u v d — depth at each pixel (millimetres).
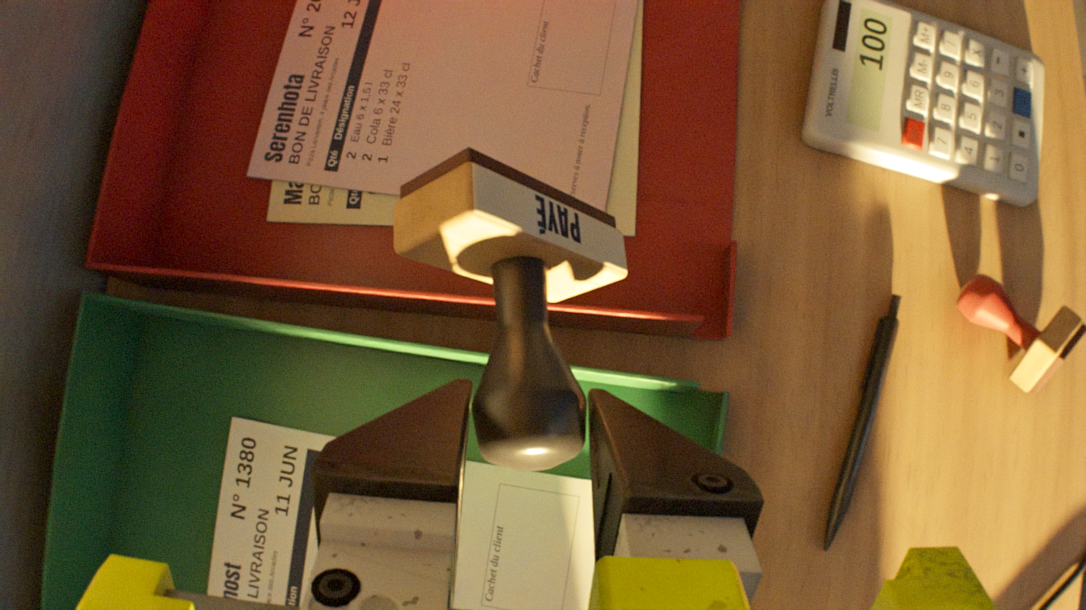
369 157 412
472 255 172
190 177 423
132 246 394
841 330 387
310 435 391
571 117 408
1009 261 386
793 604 366
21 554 354
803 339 387
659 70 414
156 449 398
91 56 380
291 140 417
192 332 407
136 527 391
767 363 387
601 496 153
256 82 430
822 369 384
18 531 352
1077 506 361
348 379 397
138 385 405
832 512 365
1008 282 384
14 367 348
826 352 386
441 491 127
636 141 405
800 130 406
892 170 399
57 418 387
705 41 415
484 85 414
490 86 414
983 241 389
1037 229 388
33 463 366
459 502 139
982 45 390
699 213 399
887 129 385
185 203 421
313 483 125
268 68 431
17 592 348
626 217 399
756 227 399
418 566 118
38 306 364
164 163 418
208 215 418
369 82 420
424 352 353
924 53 391
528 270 175
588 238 184
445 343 400
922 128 382
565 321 373
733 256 375
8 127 323
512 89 413
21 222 343
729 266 377
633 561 112
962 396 376
